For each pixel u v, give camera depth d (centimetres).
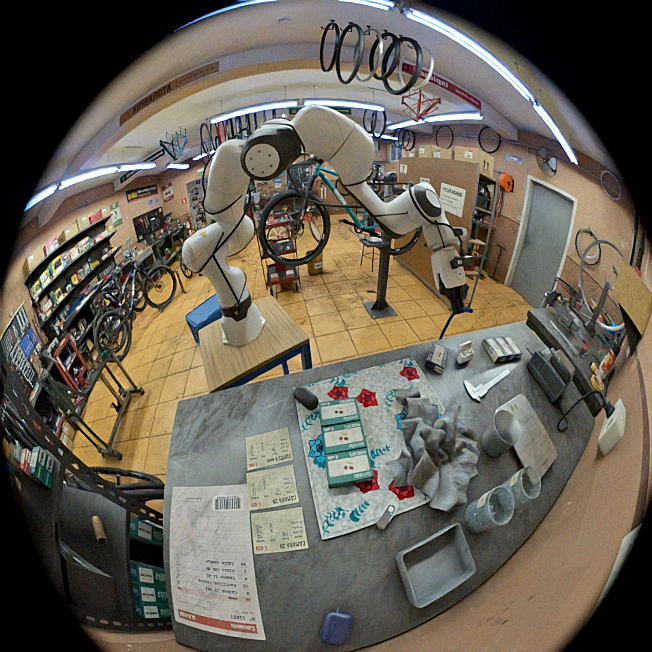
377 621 21.0
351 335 204.5
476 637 8.8
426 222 45.2
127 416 146.0
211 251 47.8
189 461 40.6
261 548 30.2
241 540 30.8
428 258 245.5
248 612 21.6
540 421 39.4
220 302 62.7
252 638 18.0
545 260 201.3
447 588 20.9
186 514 32.5
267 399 52.1
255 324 73.2
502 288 292.9
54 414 87.8
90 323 179.6
